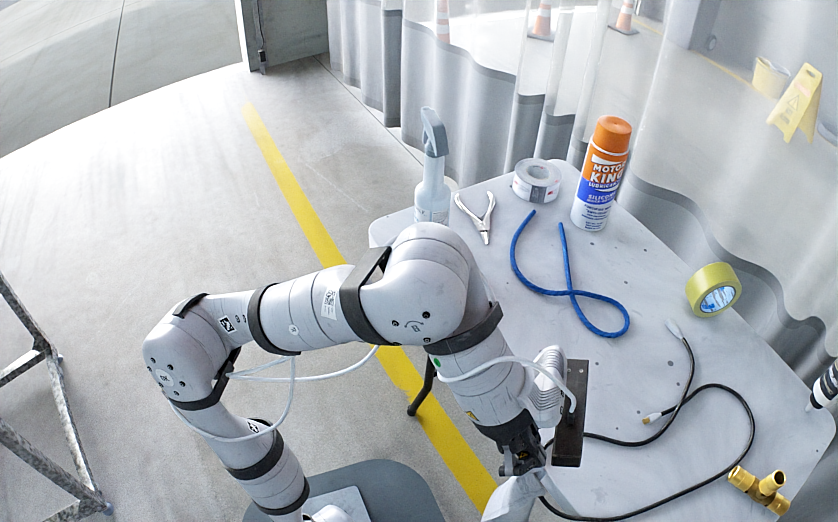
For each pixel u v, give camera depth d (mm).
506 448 506
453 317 375
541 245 1007
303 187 2281
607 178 942
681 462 674
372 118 2742
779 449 673
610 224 1065
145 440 1343
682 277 961
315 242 2029
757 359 813
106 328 1636
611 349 832
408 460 1402
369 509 1015
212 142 2551
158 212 2126
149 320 1687
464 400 465
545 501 654
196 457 1333
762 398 750
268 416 1469
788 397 747
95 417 1364
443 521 1004
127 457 1287
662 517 610
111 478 1221
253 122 2700
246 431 542
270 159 2437
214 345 509
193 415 505
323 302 413
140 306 1730
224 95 2953
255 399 1507
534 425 545
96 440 1304
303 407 1504
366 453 1409
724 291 876
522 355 819
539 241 1015
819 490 906
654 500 631
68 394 1404
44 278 1779
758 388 766
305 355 1645
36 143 2621
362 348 1681
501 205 1090
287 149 2503
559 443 458
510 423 477
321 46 3383
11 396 1337
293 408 1498
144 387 1483
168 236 2015
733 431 707
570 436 462
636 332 859
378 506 1022
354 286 390
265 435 574
